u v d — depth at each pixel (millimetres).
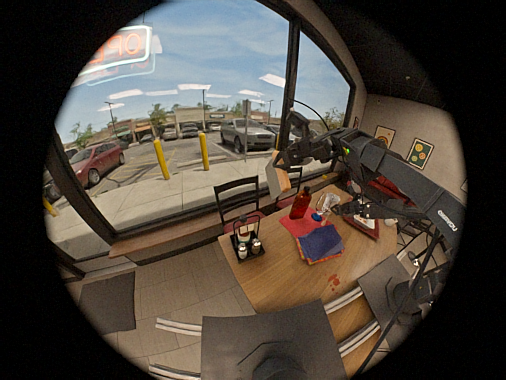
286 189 306
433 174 800
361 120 1993
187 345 326
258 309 245
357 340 102
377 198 1924
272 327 181
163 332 349
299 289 297
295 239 487
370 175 117
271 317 206
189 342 350
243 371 78
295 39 452
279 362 89
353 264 347
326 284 299
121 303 372
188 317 512
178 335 370
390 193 1620
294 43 482
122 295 432
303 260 395
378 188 1852
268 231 525
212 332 159
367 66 759
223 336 154
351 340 108
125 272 621
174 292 654
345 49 620
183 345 318
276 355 113
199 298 668
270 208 1480
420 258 634
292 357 105
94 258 429
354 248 416
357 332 127
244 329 176
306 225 557
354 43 483
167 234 727
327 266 361
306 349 120
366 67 793
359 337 105
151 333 304
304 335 153
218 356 107
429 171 875
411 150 1156
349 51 662
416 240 925
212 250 1098
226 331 167
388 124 1447
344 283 288
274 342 146
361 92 1353
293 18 319
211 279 833
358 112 1669
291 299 270
